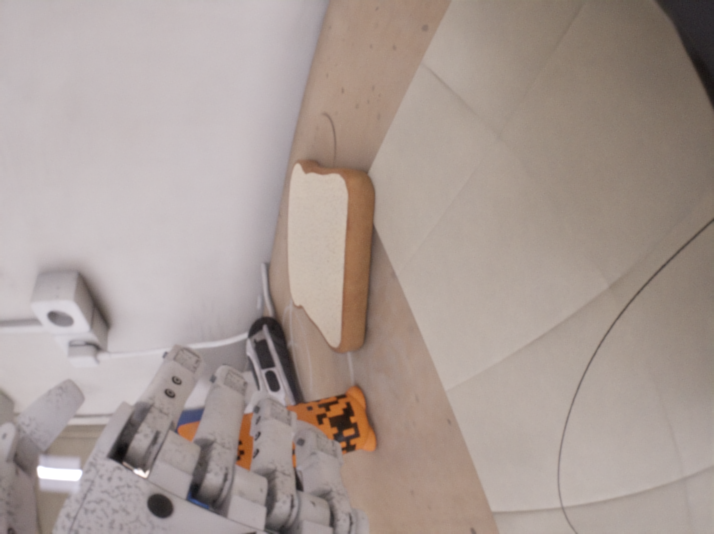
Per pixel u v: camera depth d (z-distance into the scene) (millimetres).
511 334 88
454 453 111
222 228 340
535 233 78
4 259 223
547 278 76
